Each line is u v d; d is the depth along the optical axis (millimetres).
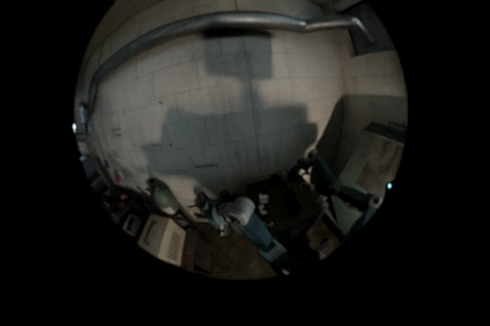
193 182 893
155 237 238
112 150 680
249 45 787
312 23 584
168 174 843
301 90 911
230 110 844
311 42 858
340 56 906
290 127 947
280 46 823
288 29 676
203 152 862
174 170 846
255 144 918
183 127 807
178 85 754
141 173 792
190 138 828
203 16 518
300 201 606
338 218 357
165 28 487
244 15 557
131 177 772
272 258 122
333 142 1108
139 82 682
